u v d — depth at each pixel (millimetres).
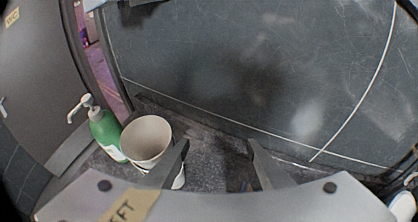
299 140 231
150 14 212
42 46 418
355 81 125
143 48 275
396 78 77
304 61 153
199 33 198
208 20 179
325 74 146
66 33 619
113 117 244
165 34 226
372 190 167
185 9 181
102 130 213
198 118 333
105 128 218
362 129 148
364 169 178
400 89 76
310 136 213
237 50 189
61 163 718
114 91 1815
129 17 237
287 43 151
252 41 171
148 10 208
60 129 732
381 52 82
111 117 238
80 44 796
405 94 69
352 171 201
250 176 282
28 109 378
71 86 798
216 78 236
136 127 185
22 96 305
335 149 199
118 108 1542
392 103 94
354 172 199
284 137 244
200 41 206
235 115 269
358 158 177
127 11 228
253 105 235
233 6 153
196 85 268
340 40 113
